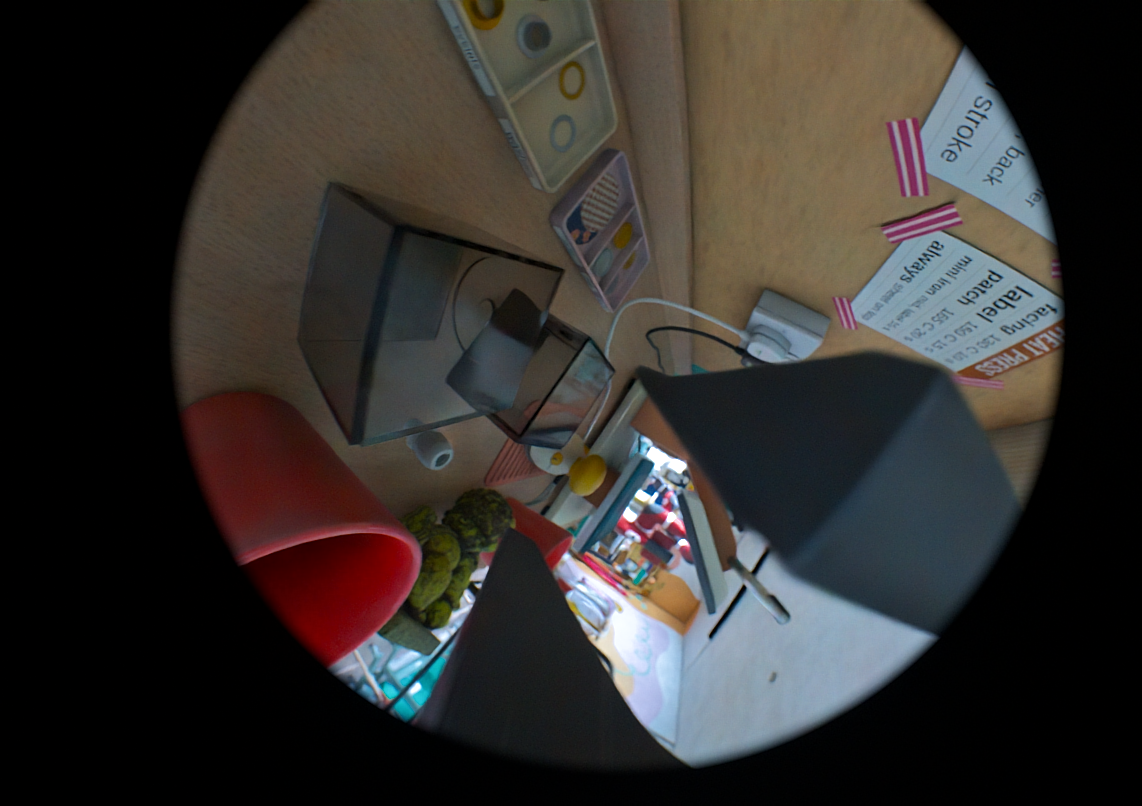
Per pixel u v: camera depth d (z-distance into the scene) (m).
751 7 0.131
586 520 1.977
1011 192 0.112
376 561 0.113
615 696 0.064
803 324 0.332
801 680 1.762
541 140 0.180
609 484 0.591
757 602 3.521
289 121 0.079
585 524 1.973
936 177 0.142
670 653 4.282
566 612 0.082
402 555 0.109
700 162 0.259
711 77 0.184
